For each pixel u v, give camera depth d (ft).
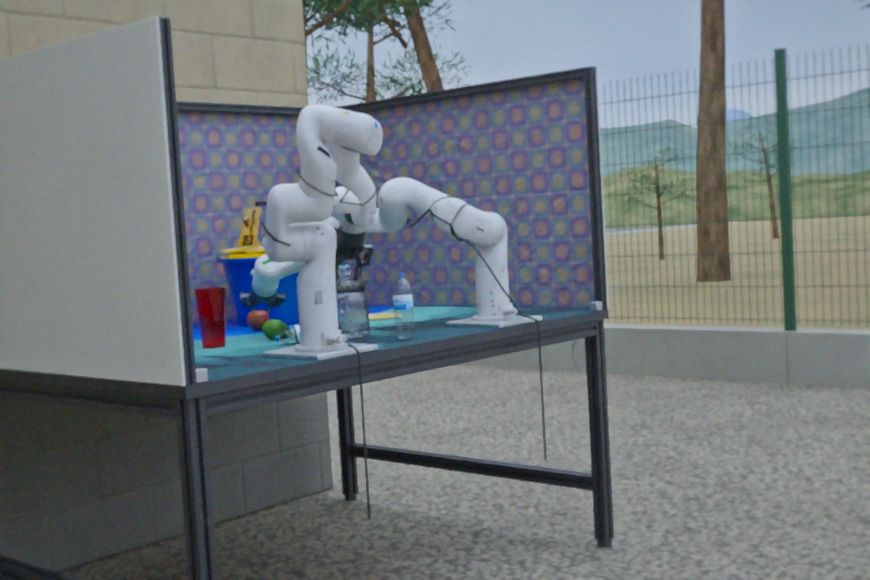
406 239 13.453
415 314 12.335
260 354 9.299
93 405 8.543
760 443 16.258
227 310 13.006
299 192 8.682
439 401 21.624
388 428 19.118
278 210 8.632
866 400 19.153
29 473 11.667
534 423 18.806
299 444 14.529
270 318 11.811
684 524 12.374
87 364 8.451
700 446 16.289
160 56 7.523
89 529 12.199
